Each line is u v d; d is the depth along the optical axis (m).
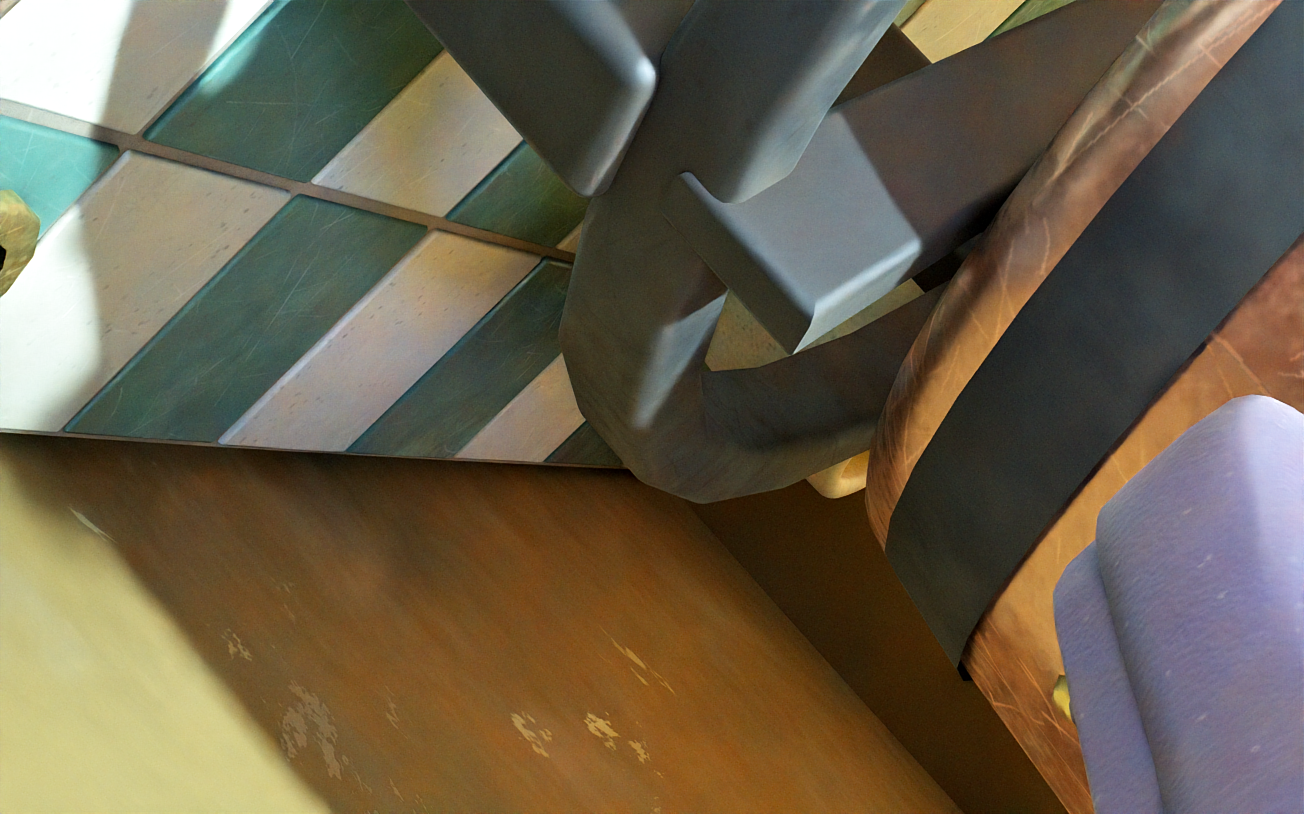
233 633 0.409
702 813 0.515
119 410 0.406
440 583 0.501
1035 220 0.268
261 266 0.404
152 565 0.404
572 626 0.542
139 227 0.365
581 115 0.275
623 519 0.633
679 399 0.311
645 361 0.295
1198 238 0.255
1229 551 0.108
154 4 0.324
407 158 0.413
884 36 0.454
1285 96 0.249
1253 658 0.102
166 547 0.414
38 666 0.349
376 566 0.481
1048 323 0.268
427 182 0.426
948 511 0.292
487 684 0.479
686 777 0.524
